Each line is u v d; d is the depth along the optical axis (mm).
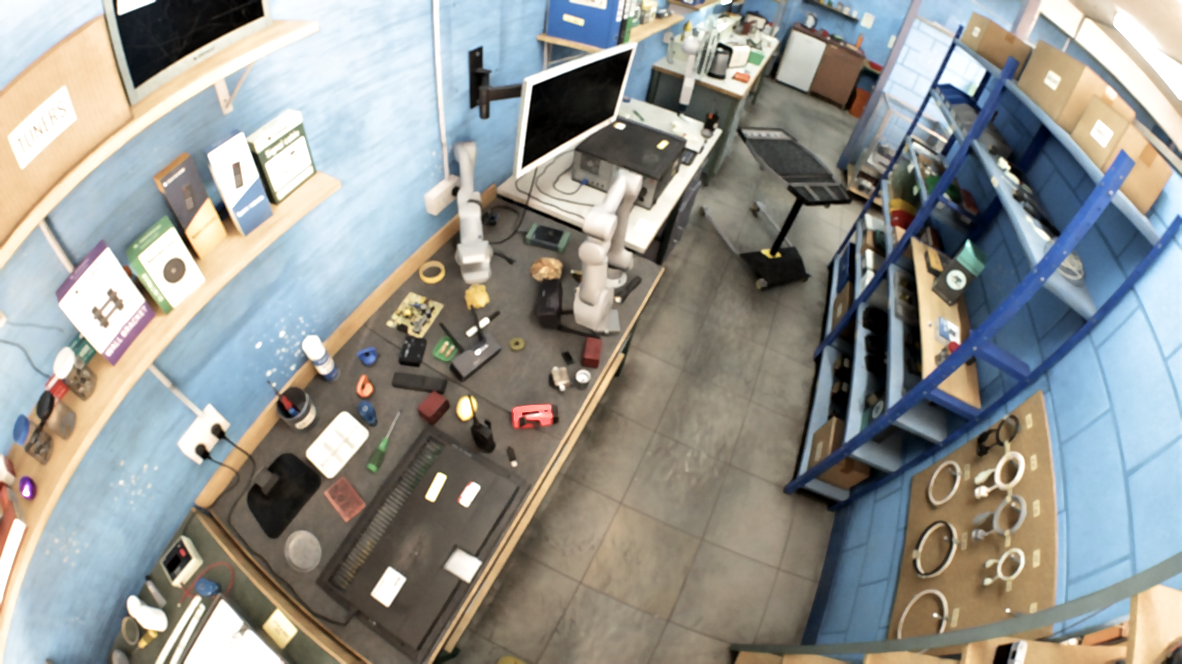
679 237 2967
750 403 2294
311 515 924
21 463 228
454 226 1631
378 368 1241
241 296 846
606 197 1108
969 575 859
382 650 756
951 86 1856
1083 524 559
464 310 1429
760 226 3300
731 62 3157
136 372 437
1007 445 954
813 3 5041
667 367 2368
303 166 737
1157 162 468
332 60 814
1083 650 415
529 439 1188
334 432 1083
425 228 1502
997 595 709
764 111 4831
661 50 2998
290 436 1043
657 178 1738
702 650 1477
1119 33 1403
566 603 1553
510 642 1411
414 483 990
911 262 1955
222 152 524
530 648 1408
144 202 510
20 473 217
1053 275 786
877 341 1961
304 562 835
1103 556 448
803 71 5394
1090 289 811
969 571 869
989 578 775
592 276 1151
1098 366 707
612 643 1467
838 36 5114
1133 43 1300
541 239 1642
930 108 3332
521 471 1126
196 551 698
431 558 882
